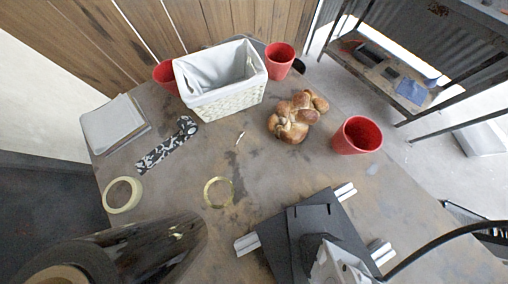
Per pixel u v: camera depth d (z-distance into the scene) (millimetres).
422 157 1231
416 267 324
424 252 167
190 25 715
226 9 760
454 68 1186
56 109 688
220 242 349
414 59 1696
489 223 123
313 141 445
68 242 135
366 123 377
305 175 408
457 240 343
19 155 389
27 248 312
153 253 174
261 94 444
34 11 404
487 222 125
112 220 365
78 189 499
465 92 848
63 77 865
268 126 433
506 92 1515
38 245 331
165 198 386
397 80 1301
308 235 304
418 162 1214
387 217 365
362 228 357
